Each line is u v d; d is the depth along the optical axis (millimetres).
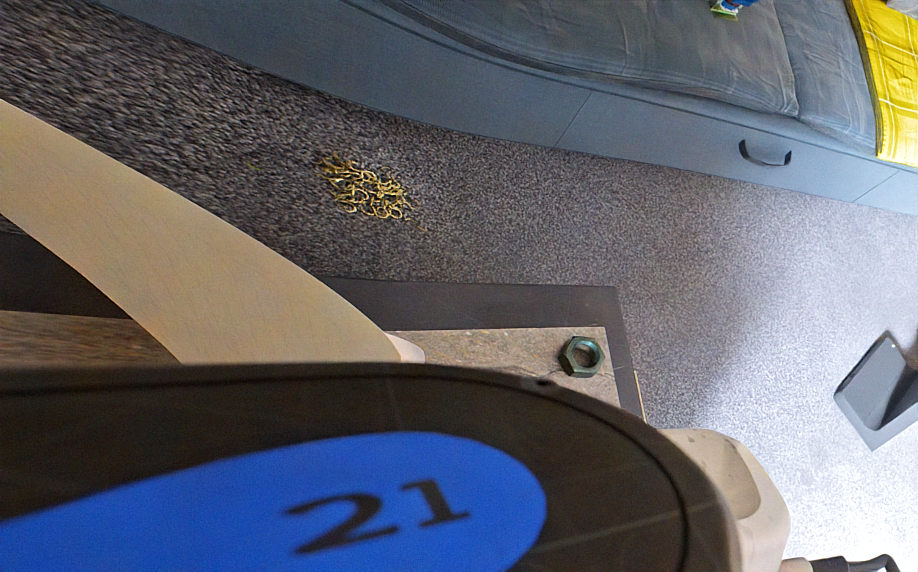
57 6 1068
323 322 242
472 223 1274
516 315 483
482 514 52
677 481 65
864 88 1670
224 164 1073
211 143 1076
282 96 1139
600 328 528
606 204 1513
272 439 53
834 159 1740
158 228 262
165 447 51
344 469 51
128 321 362
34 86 1029
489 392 69
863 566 206
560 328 503
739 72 1331
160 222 259
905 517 2012
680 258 1632
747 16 1396
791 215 1962
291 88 1149
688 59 1236
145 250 274
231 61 1125
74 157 258
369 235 1143
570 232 1431
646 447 69
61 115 1027
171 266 273
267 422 55
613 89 1223
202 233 251
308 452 52
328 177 1133
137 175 248
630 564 53
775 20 1484
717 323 1667
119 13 1023
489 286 472
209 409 55
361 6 969
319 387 61
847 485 1864
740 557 59
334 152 1142
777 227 1907
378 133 1198
